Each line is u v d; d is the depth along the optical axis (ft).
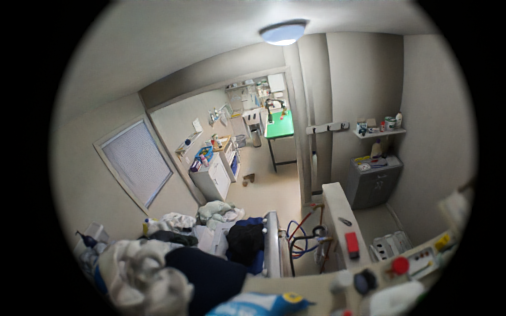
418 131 3.869
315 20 2.321
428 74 2.764
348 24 2.630
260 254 3.519
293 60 4.238
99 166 3.162
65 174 1.978
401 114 4.665
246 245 3.405
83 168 2.595
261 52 4.159
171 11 0.929
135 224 4.076
